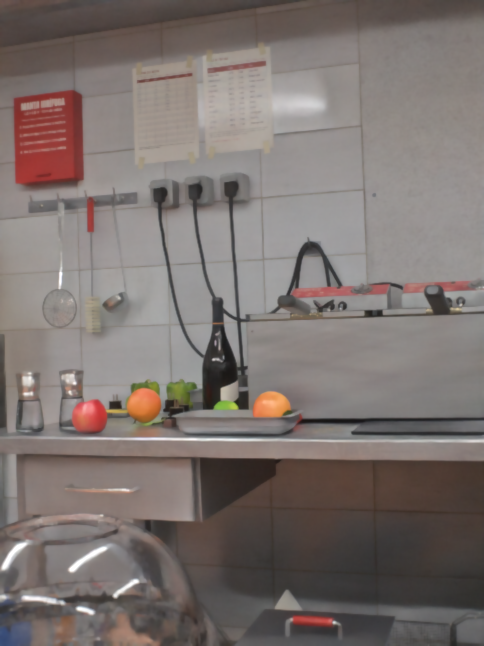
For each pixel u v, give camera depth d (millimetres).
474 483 2309
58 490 1879
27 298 2725
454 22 2321
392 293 2374
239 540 2511
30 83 2722
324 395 1929
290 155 2464
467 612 2314
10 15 2511
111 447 1807
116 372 2631
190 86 2556
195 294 2552
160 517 1806
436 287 1676
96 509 1851
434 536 2342
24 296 2728
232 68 2516
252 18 2499
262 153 2489
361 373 1904
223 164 2526
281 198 2472
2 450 1888
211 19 2537
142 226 2604
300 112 2455
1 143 2755
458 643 2323
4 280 2751
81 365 2668
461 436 1632
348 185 2414
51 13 2479
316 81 2441
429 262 2344
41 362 2710
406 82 2361
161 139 2584
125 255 2621
